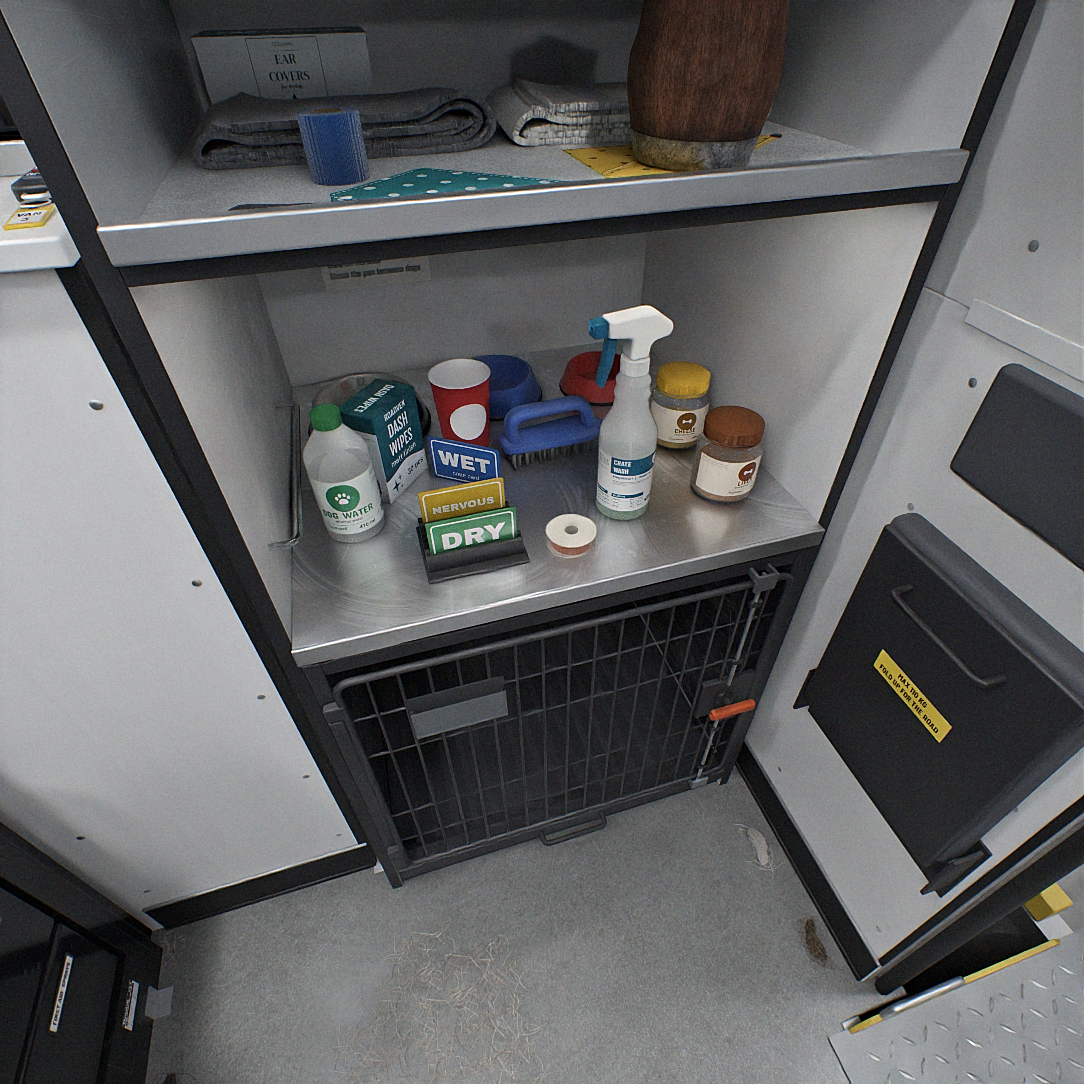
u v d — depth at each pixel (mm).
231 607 682
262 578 602
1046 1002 1005
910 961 927
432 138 614
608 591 742
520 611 719
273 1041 984
